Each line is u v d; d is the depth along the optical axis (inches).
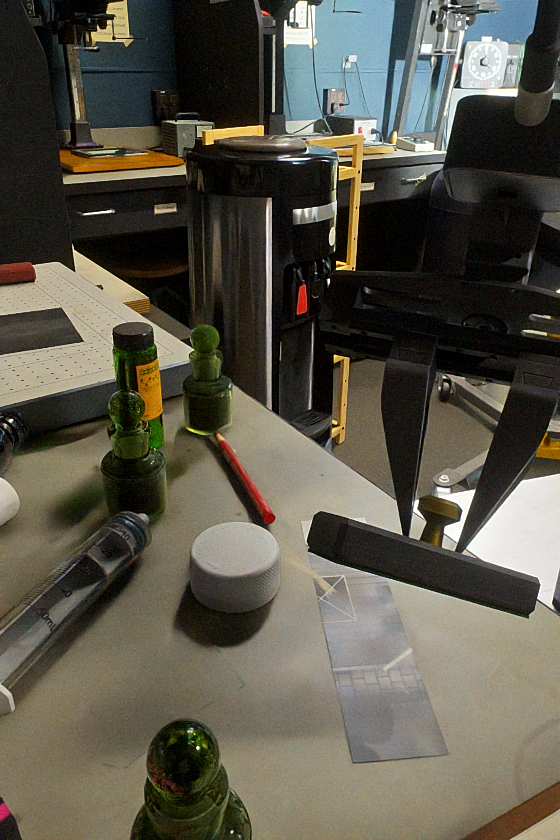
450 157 9.22
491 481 10.95
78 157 88.40
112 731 12.32
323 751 12.01
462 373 12.76
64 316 27.89
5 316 27.81
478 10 114.20
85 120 95.49
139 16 98.98
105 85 100.15
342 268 78.89
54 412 21.71
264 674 13.50
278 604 15.25
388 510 18.50
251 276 46.56
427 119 137.20
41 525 17.73
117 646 14.10
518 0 138.13
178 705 12.83
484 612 15.10
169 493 19.10
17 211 35.73
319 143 68.30
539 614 15.07
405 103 123.97
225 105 95.87
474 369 12.71
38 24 77.03
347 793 11.33
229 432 22.28
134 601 15.28
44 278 32.73
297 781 11.50
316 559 16.62
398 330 12.11
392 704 12.89
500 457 10.92
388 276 12.06
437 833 10.76
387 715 12.67
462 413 100.53
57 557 16.60
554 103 8.68
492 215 11.05
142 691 13.11
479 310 12.16
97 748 12.01
